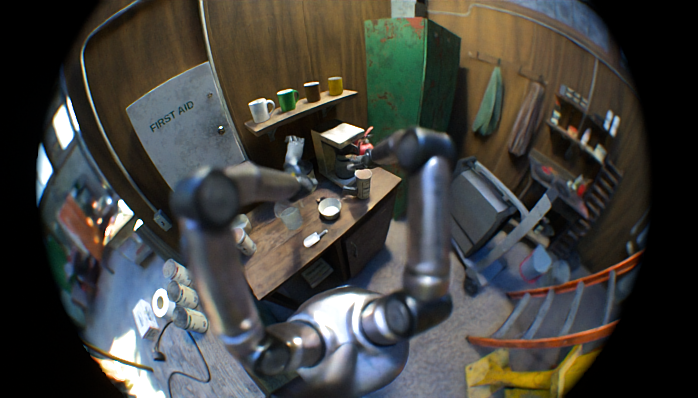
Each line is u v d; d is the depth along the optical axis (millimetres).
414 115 1080
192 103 430
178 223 661
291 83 821
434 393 543
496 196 1061
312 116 1033
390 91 1103
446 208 263
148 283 1155
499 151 1570
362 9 797
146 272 1269
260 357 175
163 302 427
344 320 376
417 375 728
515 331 704
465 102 1617
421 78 885
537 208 645
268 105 798
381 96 1182
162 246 693
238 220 873
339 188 1074
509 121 1303
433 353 854
